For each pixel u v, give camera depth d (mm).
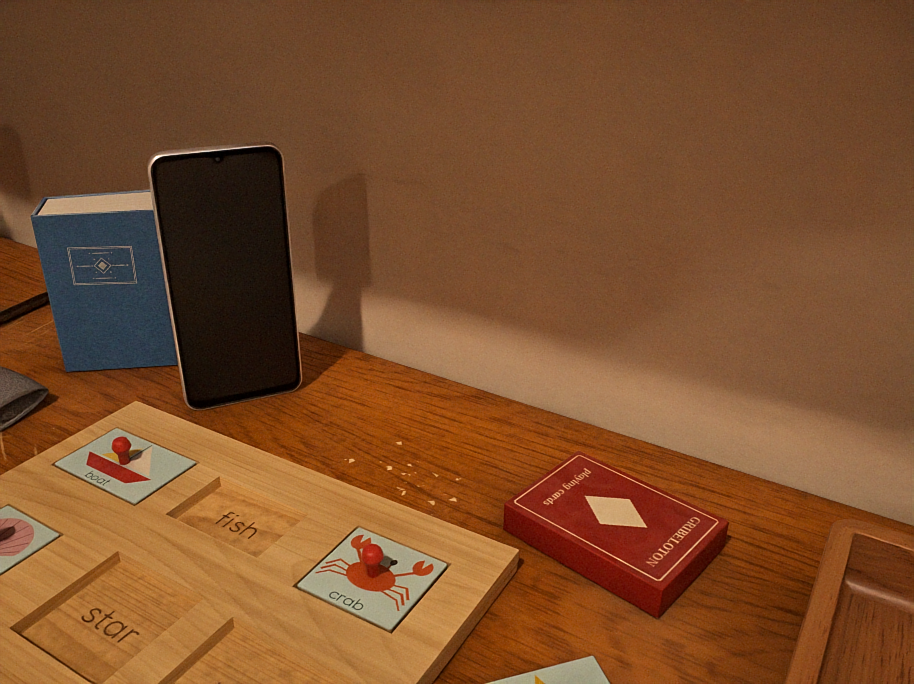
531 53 458
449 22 478
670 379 489
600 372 515
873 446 436
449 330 570
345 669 321
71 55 683
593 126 455
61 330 551
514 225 508
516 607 369
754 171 416
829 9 369
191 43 600
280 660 333
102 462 445
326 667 323
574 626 359
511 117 480
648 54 423
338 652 329
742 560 398
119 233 527
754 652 345
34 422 507
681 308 468
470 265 538
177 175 454
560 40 446
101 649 336
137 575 377
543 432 502
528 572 390
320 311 634
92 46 663
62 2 663
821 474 459
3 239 819
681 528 391
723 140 419
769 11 384
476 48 475
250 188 474
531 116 473
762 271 434
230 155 461
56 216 516
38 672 316
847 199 397
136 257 536
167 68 624
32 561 374
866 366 422
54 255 527
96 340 558
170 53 616
